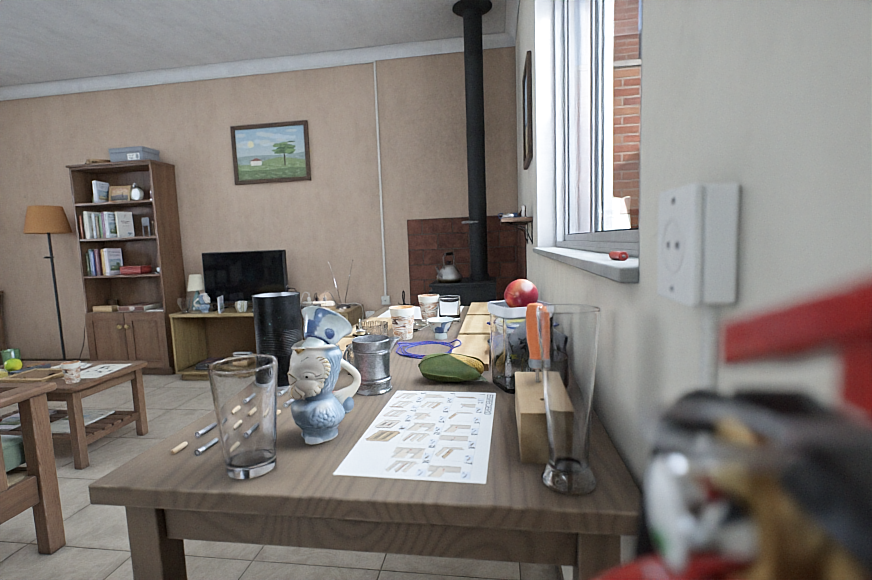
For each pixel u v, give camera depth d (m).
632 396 0.601
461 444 0.676
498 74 3.532
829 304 0.085
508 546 0.563
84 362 2.704
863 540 0.079
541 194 1.907
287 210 3.916
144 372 4.000
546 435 0.606
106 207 4.126
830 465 0.092
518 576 1.443
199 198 4.027
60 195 4.235
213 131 3.937
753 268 0.309
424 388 0.943
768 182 0.290
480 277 3.163
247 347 4.068
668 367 0.469
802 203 0.258
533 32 1.931
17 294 4.429
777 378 0.285
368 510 0.542
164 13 2.966
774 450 0.077
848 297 0.080
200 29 3.199
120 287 4.216
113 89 4.035
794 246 0.266
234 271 3.789
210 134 3.945
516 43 3.322
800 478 0.096
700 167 0.386
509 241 3.655
